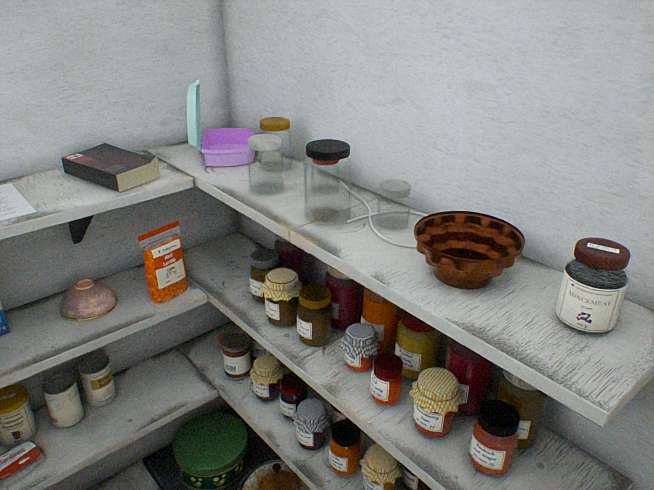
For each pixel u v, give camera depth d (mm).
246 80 1373
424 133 995
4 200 1079
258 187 1154
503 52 832
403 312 1051
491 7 825
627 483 883
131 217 1400
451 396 914
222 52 1401
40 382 1400
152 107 1333
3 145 1154
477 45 862
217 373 1535
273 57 1262
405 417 998
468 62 883
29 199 1088
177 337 1635
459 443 948
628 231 773
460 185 969
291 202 1089
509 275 856
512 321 752
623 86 721
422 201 1048
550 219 857
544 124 818
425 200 1042
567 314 727
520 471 900
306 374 1097
